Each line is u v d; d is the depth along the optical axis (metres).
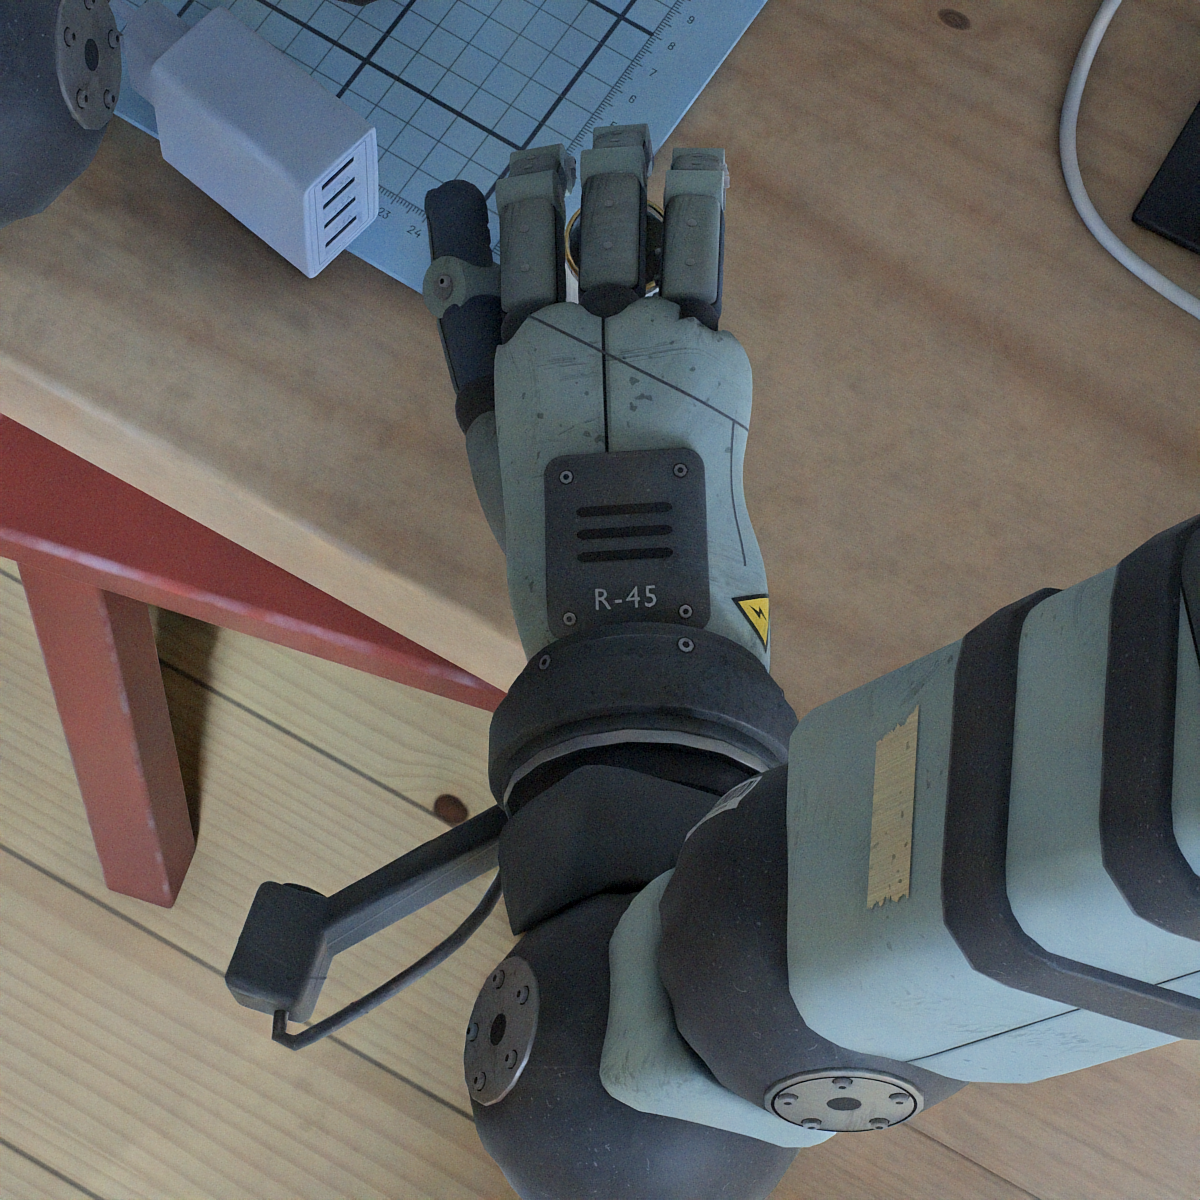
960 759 0.569
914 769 0.583
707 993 0.625
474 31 0.949
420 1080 1.617
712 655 0.721
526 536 0.748
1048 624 0.562
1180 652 0.529
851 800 0.599
